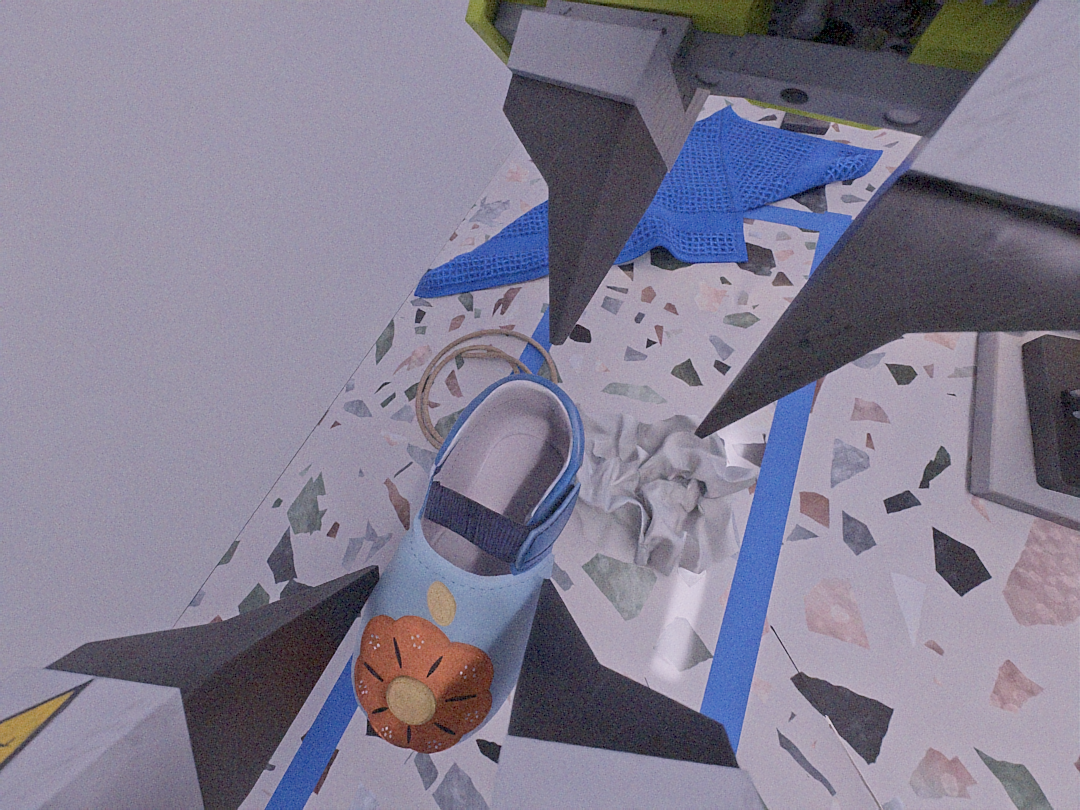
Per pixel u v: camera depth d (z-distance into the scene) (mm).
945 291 54
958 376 323
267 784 279
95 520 256
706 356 368
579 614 293
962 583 264
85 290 212
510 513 144
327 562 342
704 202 441
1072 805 215
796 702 252
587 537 303
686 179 457
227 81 235
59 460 229
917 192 53
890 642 257
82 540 254
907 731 238
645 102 74
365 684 103
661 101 78
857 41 63
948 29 54
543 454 150
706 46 74
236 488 346
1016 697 237
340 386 417
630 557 302
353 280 380
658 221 408
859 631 262
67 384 220
